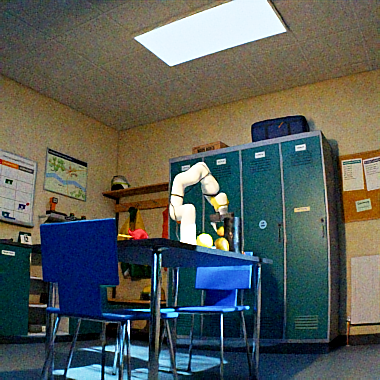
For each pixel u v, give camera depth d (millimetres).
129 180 5178
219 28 3141
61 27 3272
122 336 1429
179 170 4133
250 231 3505
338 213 3488
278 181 3445
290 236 3262
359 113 3540
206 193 2392
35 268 4059
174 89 4299
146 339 4329
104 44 3520
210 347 3485
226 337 3388
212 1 2872
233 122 4435
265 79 3956
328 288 2944
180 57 3612
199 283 2669
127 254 1845
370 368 2051
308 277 3075
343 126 3626
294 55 3475
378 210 3232
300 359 2715
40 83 4242
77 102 4682
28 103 4295
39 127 4383
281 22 2973
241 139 4326
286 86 4054
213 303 2550
